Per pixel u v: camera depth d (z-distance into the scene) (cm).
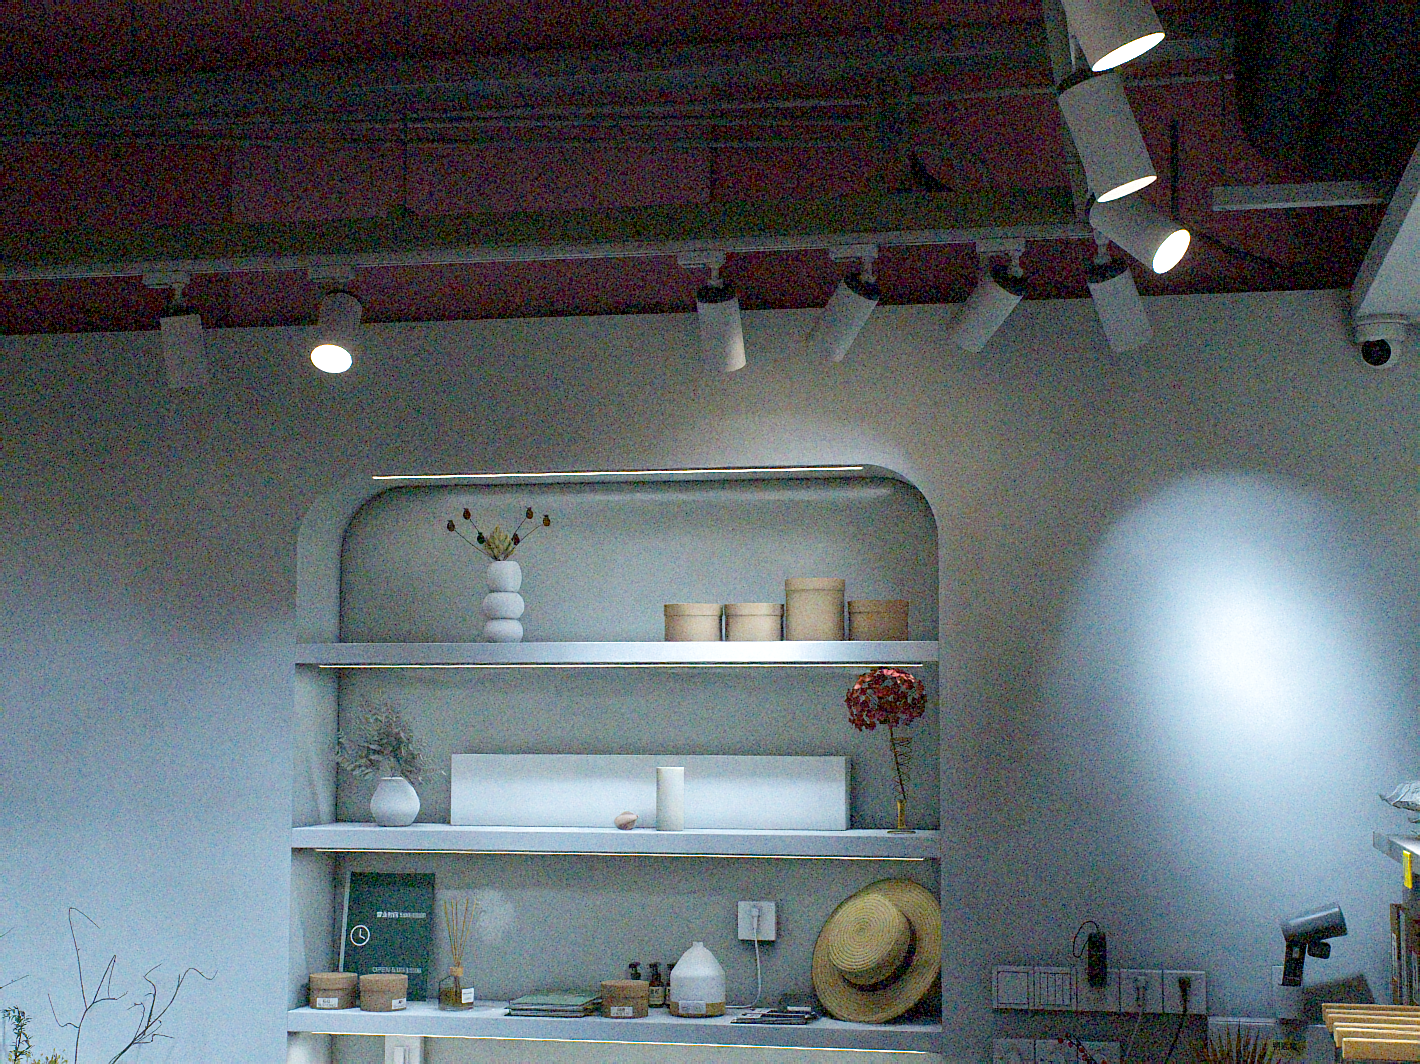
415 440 498.0
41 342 518.8
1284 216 475.2
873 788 497.5
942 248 489.6
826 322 432.9
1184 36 398.9
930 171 491.7
